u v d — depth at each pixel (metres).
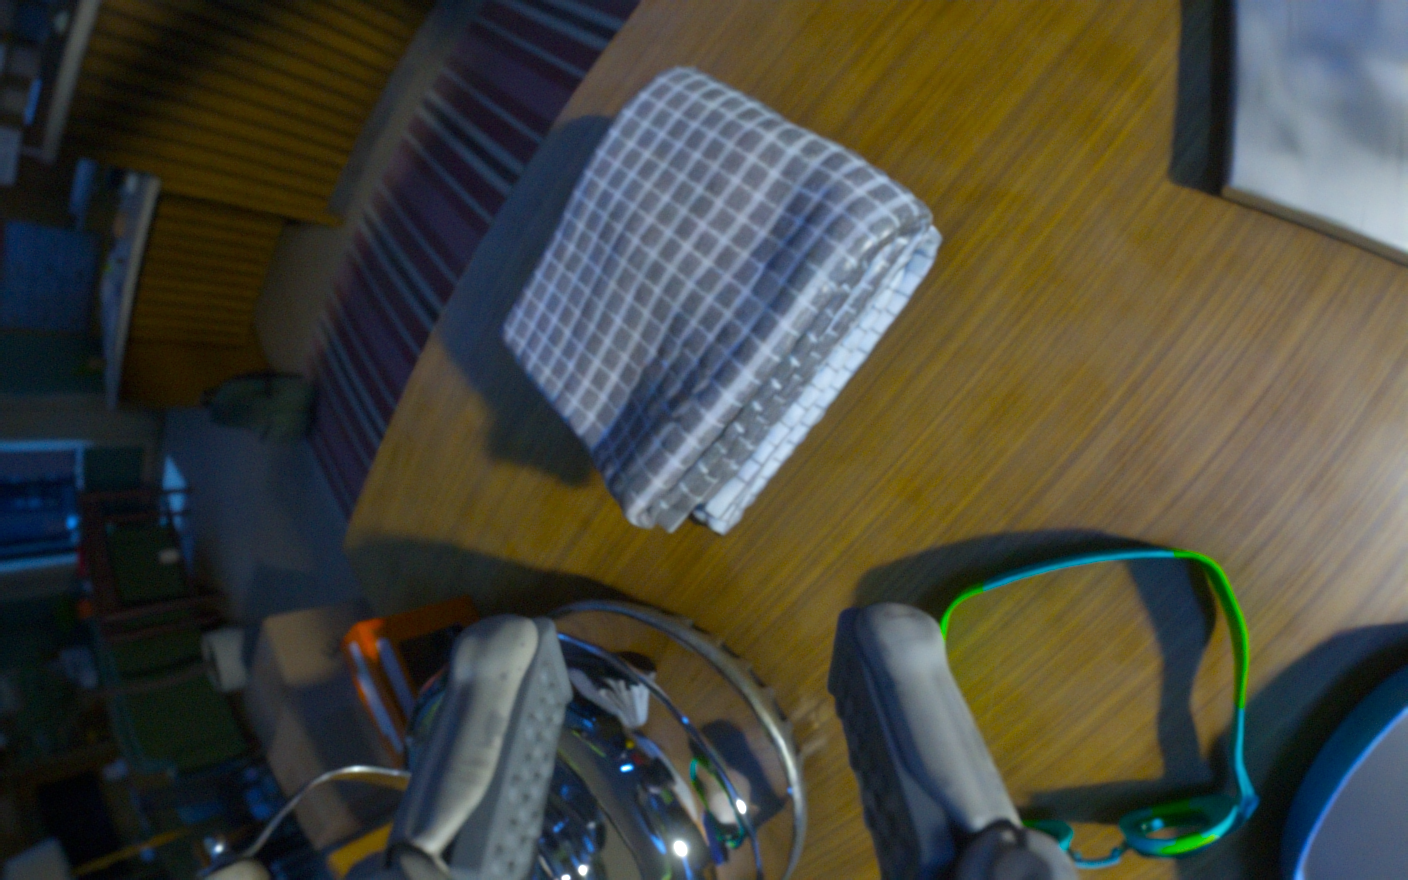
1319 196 0.153
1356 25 0.130
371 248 1.700
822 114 0.263
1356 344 0.162
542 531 0.353
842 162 0.195
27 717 1.148
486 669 0.063
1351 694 0.163
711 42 0.287
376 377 1.683
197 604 2.449
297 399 1.800
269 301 2.151
